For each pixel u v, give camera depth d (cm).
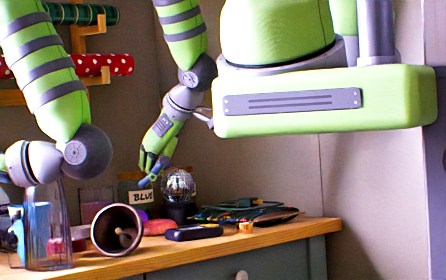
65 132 137.7
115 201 246.3
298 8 127.6
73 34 235.3
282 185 232.4
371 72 124.8
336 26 164.9
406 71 123.5
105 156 139.7
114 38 245.9
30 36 138.2
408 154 208.8
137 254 184.3
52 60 138.5
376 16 148.2
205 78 193.9
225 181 244.3
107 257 182.8
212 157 246.5
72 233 219.3
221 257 198.4
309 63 129.3
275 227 211.3
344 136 219.3
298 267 215.5
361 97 125.2
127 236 188.0
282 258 211.7
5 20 138.1
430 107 131.4
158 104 256.4
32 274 168.5
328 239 225.0
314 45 130.3
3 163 140.3
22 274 169.2
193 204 227.1
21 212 179.6
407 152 209.0
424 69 129.5
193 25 190.8
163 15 190.1
